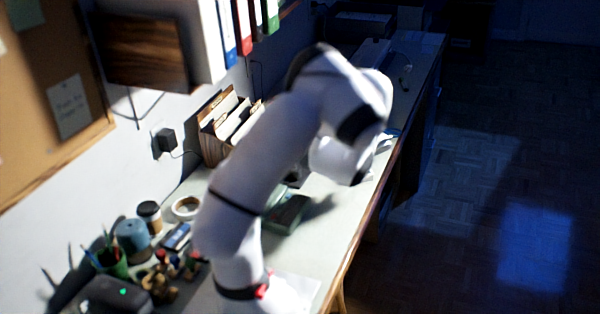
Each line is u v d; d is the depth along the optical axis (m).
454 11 4.104
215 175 1.072
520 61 4.029
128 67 1.252
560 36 4.227
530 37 4.321
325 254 1.402
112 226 1.436
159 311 1.272
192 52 1.197
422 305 2.164
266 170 0.928
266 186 0.955
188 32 1.169
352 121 0.886
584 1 4.026
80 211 1.311
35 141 1.126
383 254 2.414
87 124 1.259
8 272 1.139
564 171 2.862
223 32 1.240
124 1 1.186
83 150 1.256
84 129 1.254
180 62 1.181
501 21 4.335
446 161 2.994
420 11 2.727
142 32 1.174
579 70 3.854
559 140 3.112
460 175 2.879
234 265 1.086
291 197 1.547
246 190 0.952
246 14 1.328
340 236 1.456
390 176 2.627
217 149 1.693
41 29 1.088
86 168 1.303
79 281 1.353
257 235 1.117
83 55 1.208
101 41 1.238
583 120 3.282
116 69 1.272
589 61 3.969
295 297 1.204
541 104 3.472
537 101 3.508
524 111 3.409
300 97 0.903
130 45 1.210
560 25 4.188
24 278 1.183
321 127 1.160
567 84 3.684
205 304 1.269
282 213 1.489
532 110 3.414
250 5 1.370
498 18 4.331
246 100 1.834
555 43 4.275
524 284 2.228
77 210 1.300
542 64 3.967
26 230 1.164
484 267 2.318
